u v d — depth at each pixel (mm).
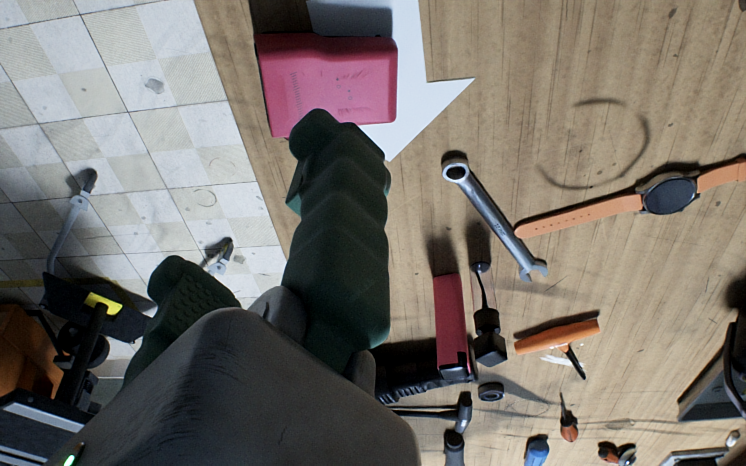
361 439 80
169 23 1286
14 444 1516
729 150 406
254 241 1894
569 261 513
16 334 2142
